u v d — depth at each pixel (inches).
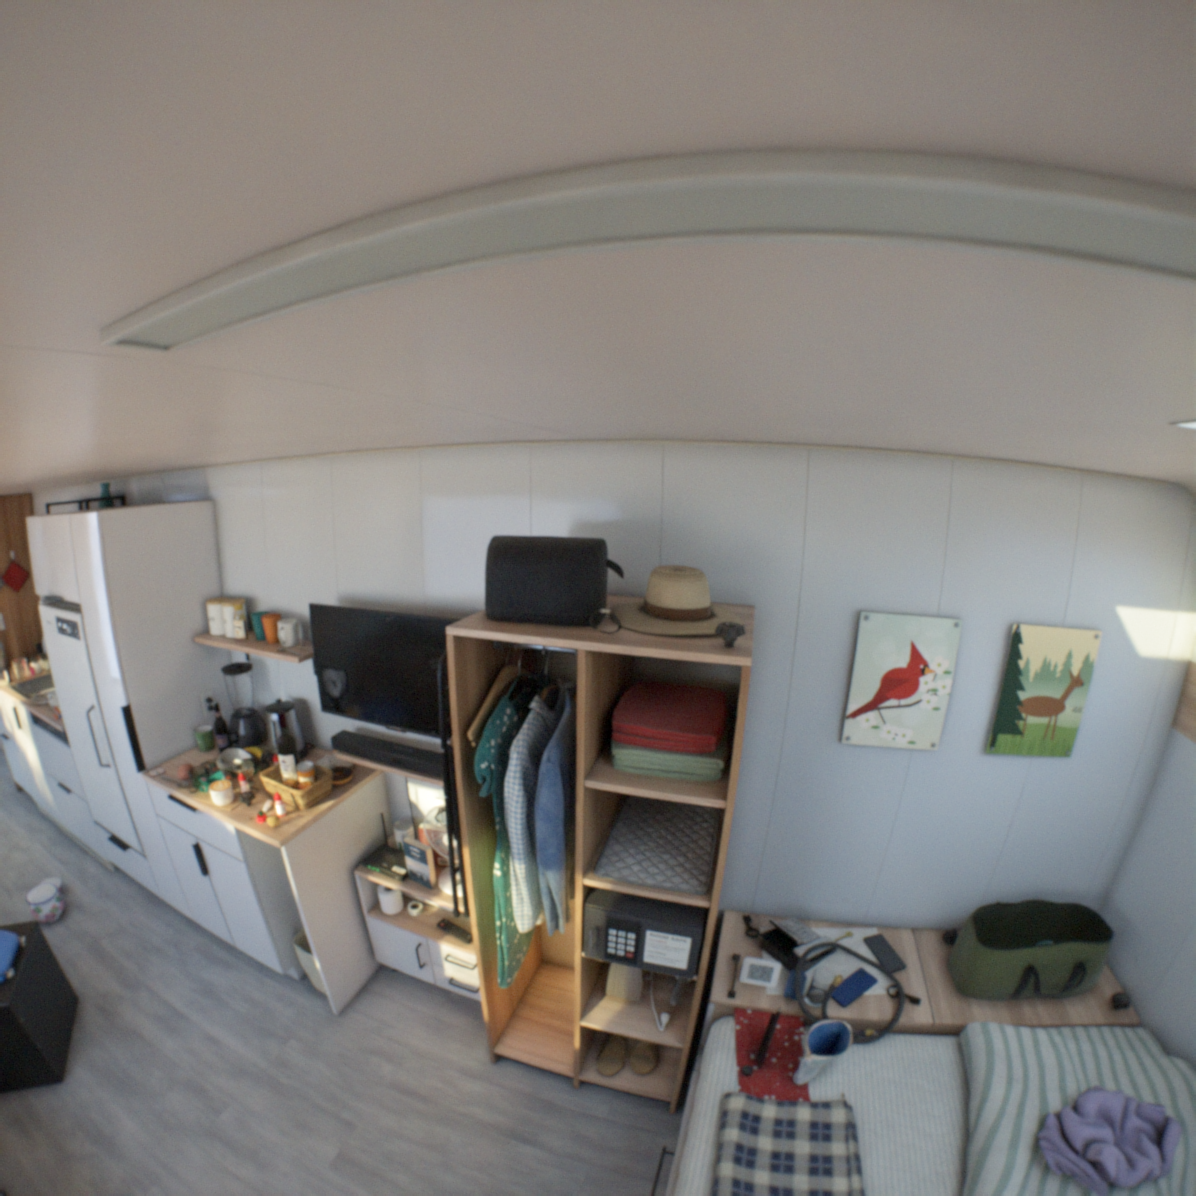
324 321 13.58
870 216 6.72
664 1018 56.33
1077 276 7.32
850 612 56.81
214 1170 41.34
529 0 3.45
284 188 6.45
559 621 50.42
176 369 16.49
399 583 74.73
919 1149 32.27
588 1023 56.67
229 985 71.17
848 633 57.30
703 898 48.38
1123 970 42.80
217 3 2.87
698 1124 39.26
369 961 78.36
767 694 61.62
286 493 78.69
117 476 87.55
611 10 3.58
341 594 78.66
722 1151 34.92
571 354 19.25
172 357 14.84
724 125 5.40
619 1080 58.95
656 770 49.76
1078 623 48.01
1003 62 3.26
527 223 7.98
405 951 74.81
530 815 54.51
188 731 81.65
